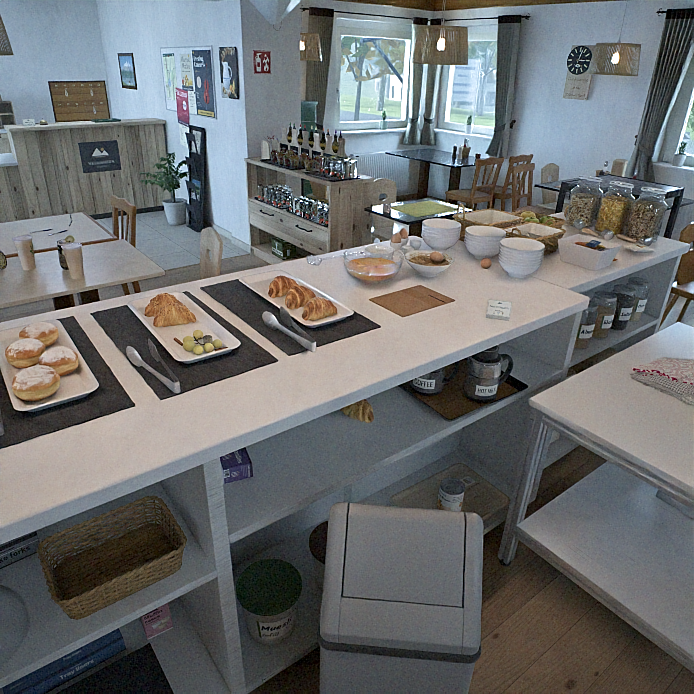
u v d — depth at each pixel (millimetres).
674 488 1472
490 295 1871
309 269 2059
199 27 5250
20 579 1245
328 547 1207
